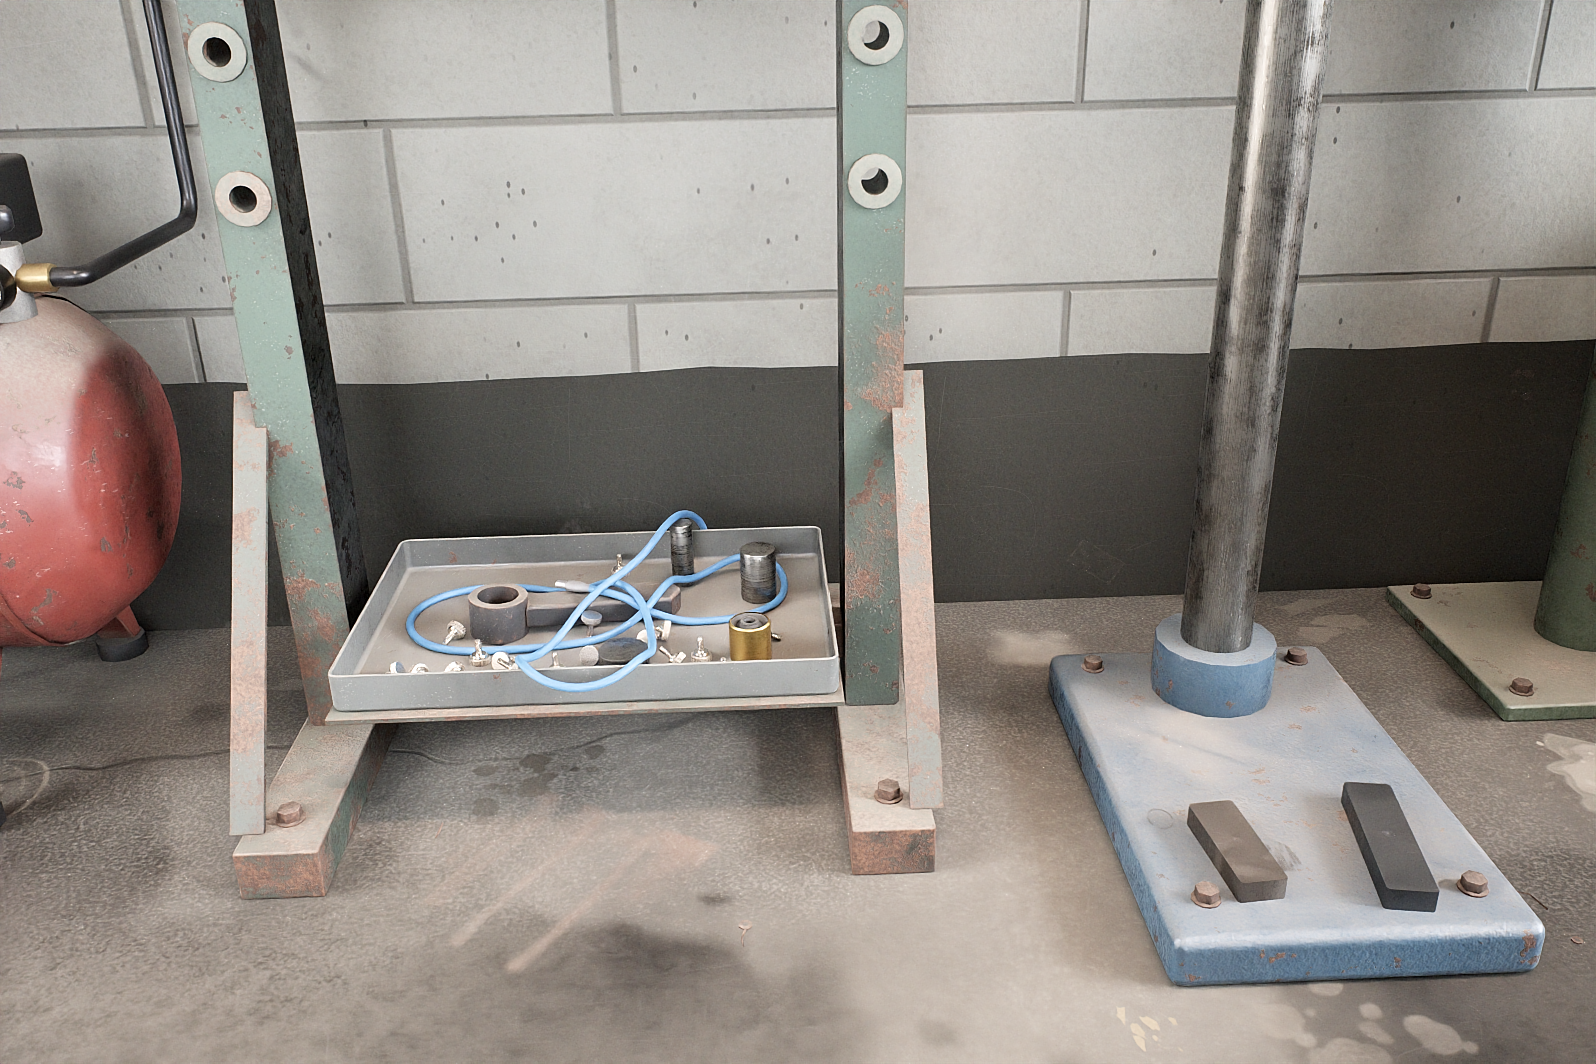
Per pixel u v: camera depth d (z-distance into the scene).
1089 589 1.709
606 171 1.486
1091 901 1.179
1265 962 1.067
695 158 1.484
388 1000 1.088
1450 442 1.647
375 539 1.649
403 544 1.479
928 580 1.247
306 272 1.242
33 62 1.421
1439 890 1.107
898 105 1.157
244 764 1.217
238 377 1.563
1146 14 1.441
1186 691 1.358
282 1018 1.072
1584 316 1.590
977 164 1.497
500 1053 1.033
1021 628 1.643
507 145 1.471
